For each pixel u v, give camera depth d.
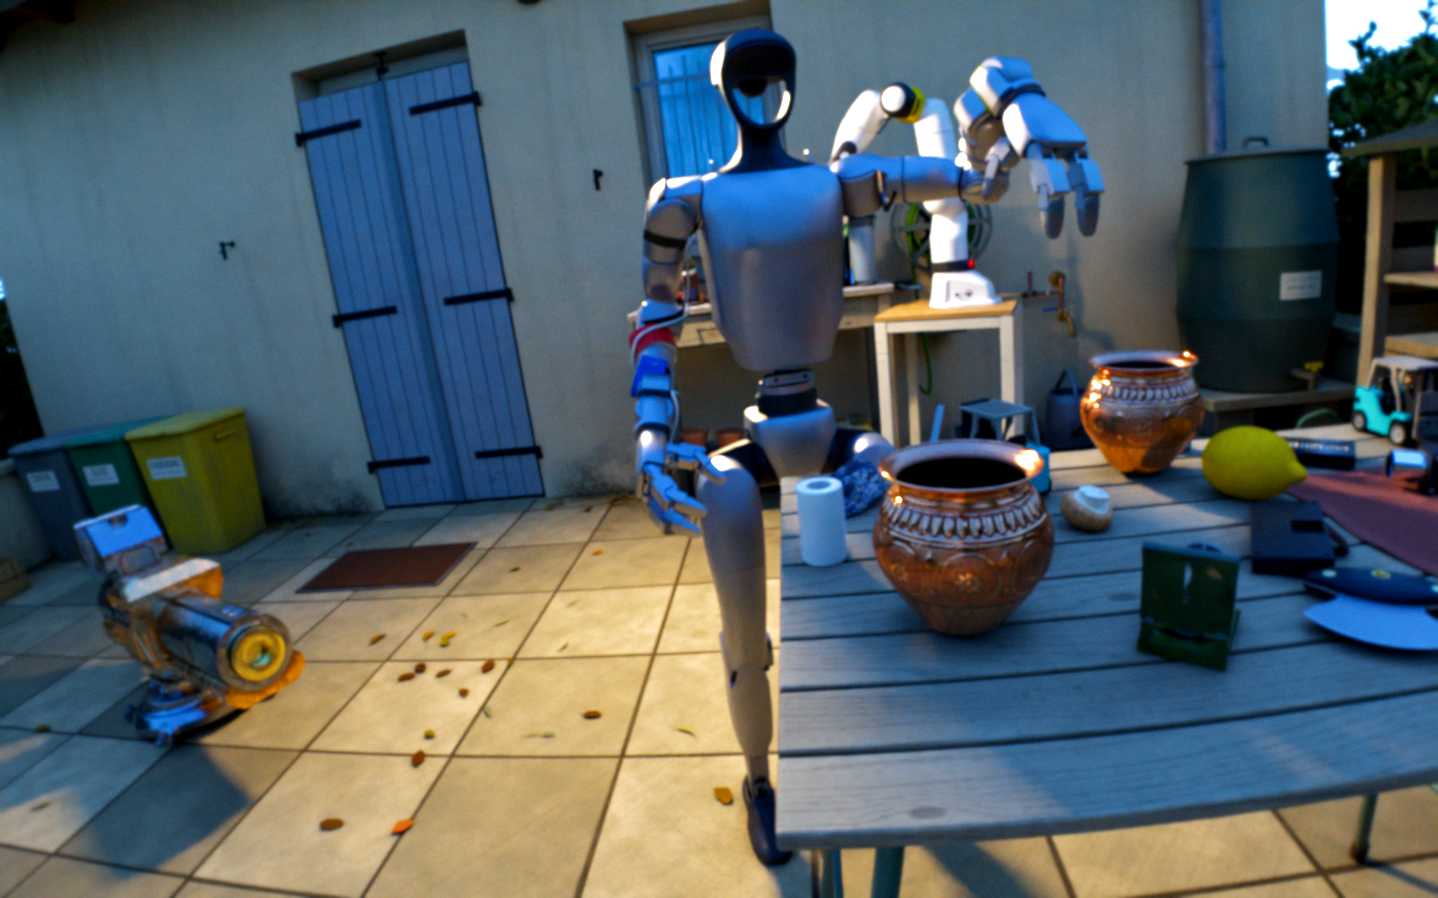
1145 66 2.522
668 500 0.899
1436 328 1.641
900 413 3.015
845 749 0.420
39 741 1.694
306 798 1.439
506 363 3.158
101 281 3.287
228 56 2.906
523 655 1.952
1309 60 2.421
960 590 0.461
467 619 2.204
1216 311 2.233
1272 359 2.156
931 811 0.360
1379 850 0.934
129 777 1.531
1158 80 2.529
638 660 1.861
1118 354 0.801
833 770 0.402
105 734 1.719
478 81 2.832
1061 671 0.462
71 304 3.345
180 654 1.510
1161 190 2.641
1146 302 2.766
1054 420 2.726
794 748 0.426
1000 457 0.525
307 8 2.815
